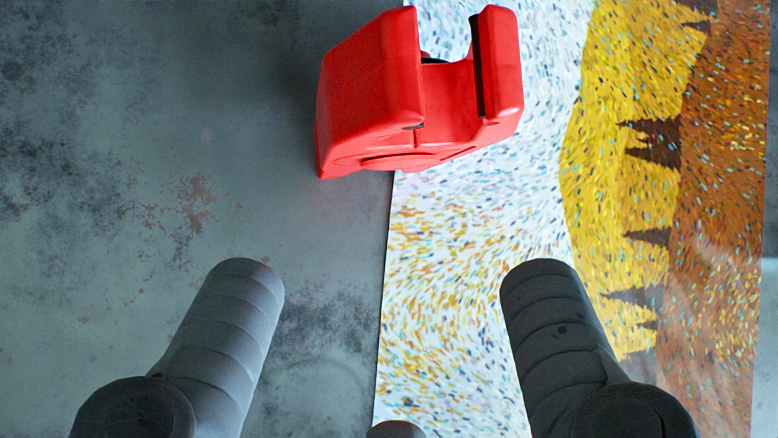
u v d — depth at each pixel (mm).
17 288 228
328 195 261
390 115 116
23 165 230
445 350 272
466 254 275
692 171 309
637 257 300
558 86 290
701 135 311
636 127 301
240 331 87
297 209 257
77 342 233
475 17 125
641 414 64
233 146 251
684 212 307
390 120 117
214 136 249
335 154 163
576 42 294
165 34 245
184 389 75
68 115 235
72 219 234
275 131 256
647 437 62
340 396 260
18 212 229
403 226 267
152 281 241
